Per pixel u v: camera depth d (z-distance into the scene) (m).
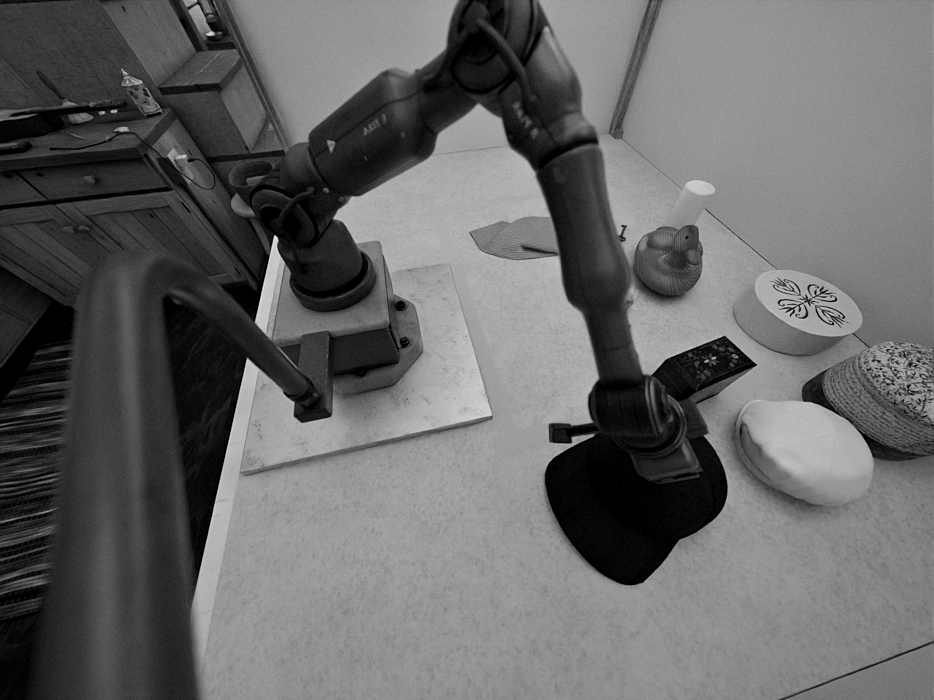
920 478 0.509
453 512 0.491
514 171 1.111
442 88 0.255
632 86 1.134
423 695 0.378
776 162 0.755
